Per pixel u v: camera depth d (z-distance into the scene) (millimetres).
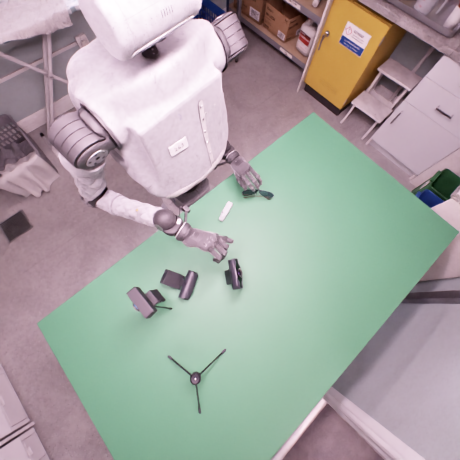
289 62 2529
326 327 923
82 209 1929
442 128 1631
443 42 1353
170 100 595
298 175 1146
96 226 1884
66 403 1495
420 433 831
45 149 2110
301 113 2303
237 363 877
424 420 856
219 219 1043
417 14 1398
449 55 1361
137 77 526
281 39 2407
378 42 1627
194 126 709
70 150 521
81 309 928
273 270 992
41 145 2123
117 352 881
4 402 1381
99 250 1821
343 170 1160
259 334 910
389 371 1168
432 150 1769
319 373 871
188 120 672
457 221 1117
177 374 861
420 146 1817
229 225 1054
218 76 644
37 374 1544
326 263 1006
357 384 1265
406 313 1436
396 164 2124
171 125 636
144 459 780
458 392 844
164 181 797
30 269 1763
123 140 586
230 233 1042
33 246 1821
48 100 1839
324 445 1449
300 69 2498
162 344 893
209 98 681
